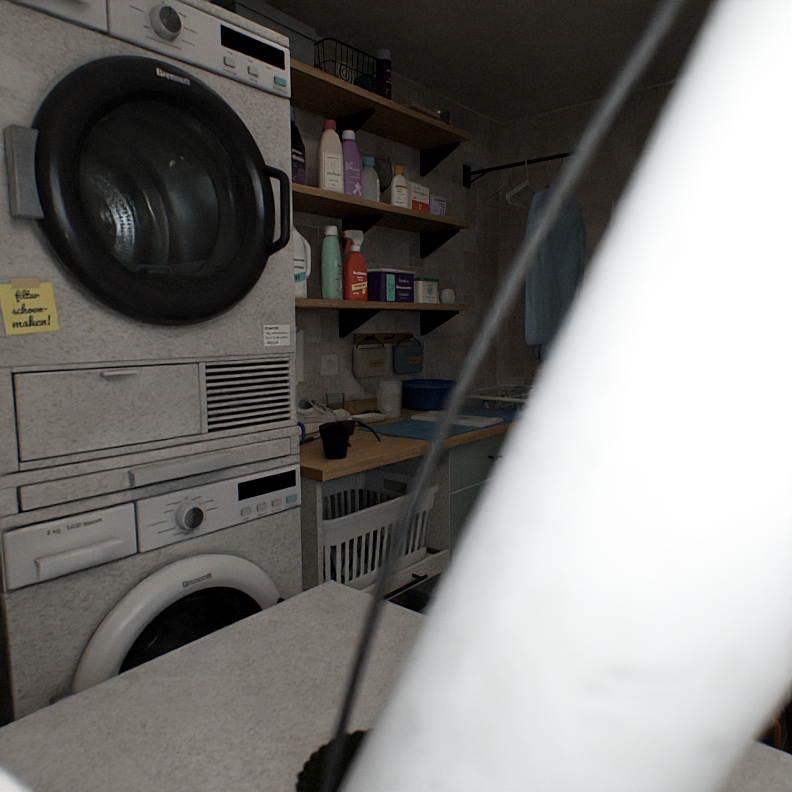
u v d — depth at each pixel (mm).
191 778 650
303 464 1525
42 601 988
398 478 2061
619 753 128
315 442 1810
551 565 132
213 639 937
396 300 2291
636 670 124
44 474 972
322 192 1885
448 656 153
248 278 1188
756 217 109
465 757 144
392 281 2264
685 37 2164
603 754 129
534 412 149
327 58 2184
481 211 3013
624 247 133
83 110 937
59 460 994
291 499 1364
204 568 1164
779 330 107
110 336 1040
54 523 988
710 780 135
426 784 152
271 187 1219
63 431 991
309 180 2161
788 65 107
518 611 137
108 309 1042
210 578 1171
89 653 1027
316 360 2249
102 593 1062
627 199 142
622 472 123
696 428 114
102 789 635
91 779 649
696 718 125
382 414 2223
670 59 2344
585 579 127
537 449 142
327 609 1034
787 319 106
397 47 2230
